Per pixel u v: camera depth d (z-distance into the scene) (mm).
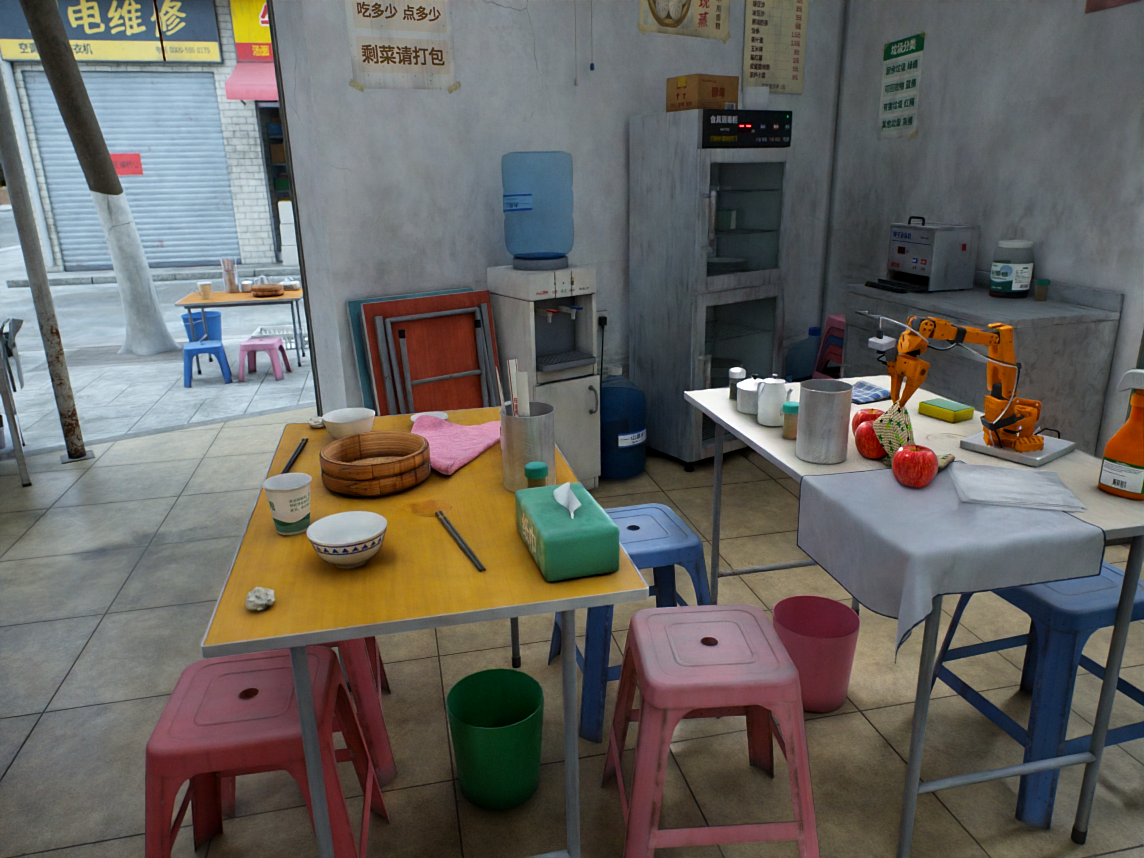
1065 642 1601
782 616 2116
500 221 3284
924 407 1918
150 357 6224
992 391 1626
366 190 2950
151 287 6320
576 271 3105
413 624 1099
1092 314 2669
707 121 3133
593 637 1900
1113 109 2660
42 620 2530
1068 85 2822
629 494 3388
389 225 3029
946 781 1498
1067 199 2864
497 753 1673
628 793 1770
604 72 3390
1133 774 1796
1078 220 2827
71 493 3550
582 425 3278
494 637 2373
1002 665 2188
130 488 3590
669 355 3529
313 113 2793
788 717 1407
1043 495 1440
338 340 3037
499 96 3153
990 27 3150
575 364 3158
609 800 1752
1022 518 1359
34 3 5396
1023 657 2221
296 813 1739
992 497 1436
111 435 4344
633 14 3402
